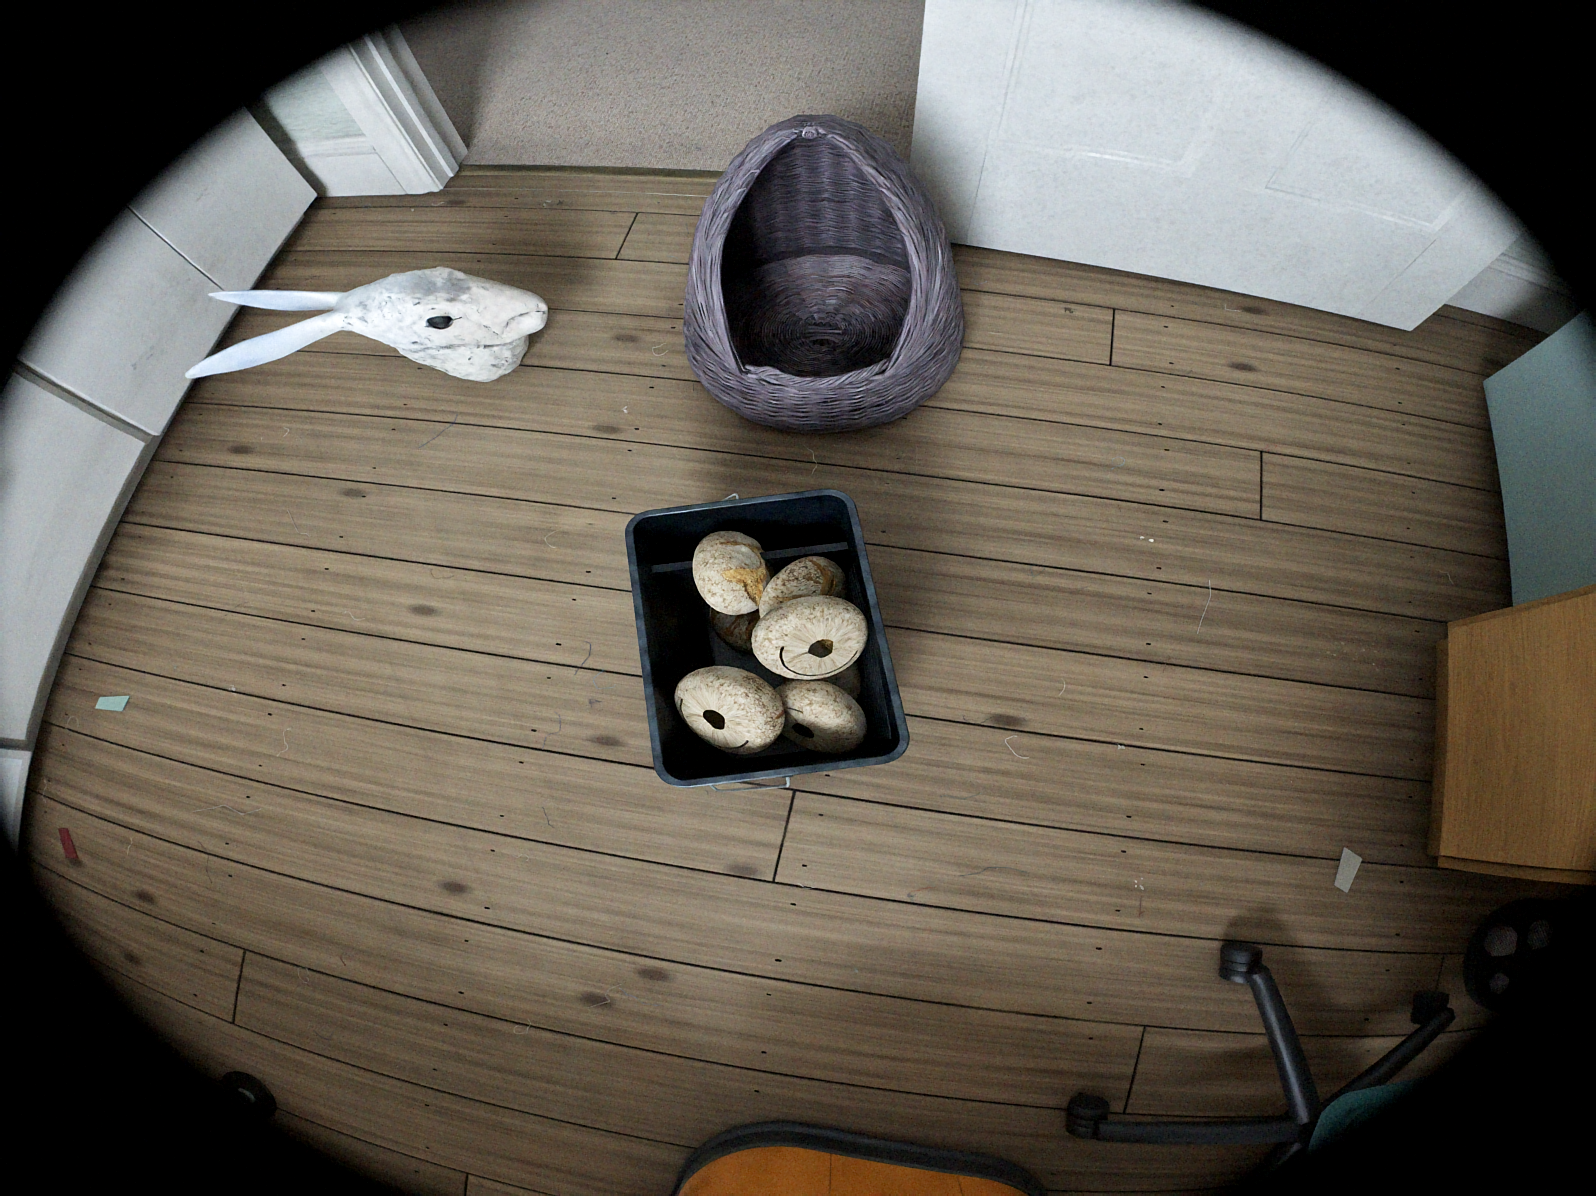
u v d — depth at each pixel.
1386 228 0.935
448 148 1.287
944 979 0.882
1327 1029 0.838
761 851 0.937
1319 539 1.042
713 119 1.348
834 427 1.080
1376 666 0.982
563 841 0.947
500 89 1.417
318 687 1.021
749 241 1.098
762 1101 0.842
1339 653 0.990
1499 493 1.059
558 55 1.451
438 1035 0.873
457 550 1.077
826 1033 0.866
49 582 0.958
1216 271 1.133
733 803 0.956
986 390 1.131
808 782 0.962
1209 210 1.005
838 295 1.164
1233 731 0.963
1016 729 0.976
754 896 0.921
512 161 1.332
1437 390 1.116
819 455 1.106
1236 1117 0.810
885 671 0.783
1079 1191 0.789
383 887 0.934
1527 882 0.878
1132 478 1.079
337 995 0.889
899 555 1.053
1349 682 0.977
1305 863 0.907
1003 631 1.015
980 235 1.179
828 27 1.447
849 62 1.398
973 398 1.128
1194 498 1.067
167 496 1.128
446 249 1.264
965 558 1.049
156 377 1.064
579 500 1.096
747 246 1.112
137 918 0.920
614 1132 0.834
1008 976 0.881
